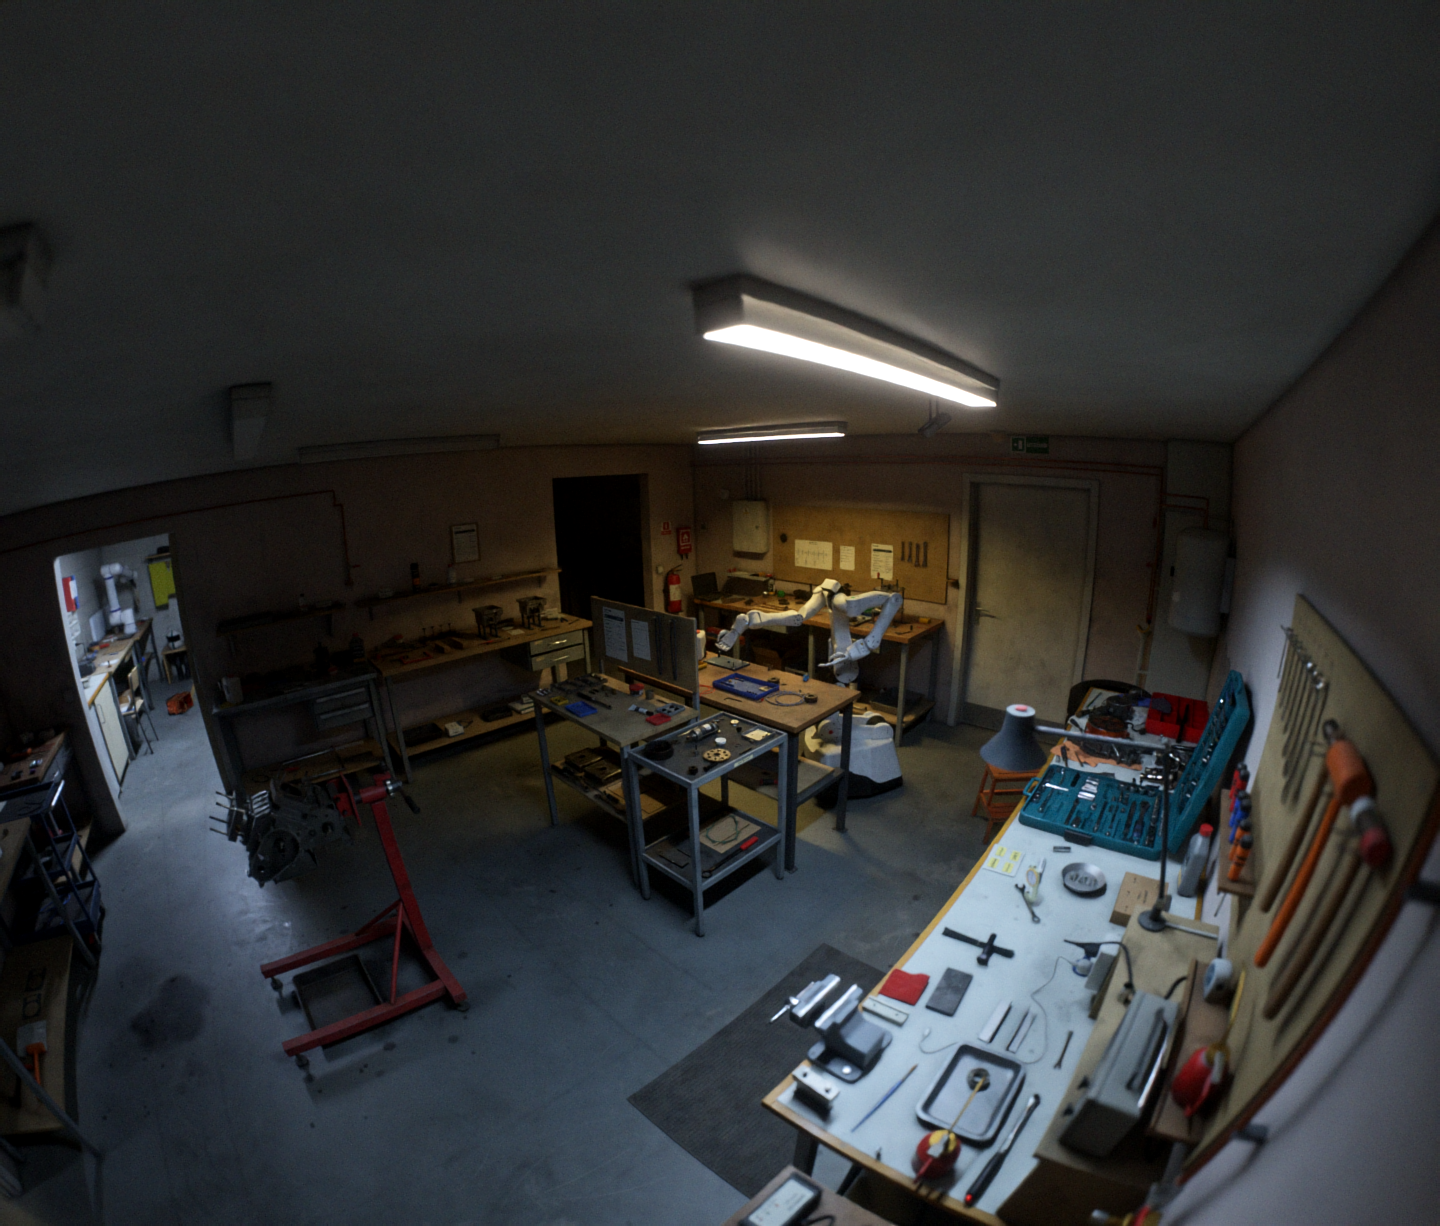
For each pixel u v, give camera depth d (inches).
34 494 60.50
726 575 246.34
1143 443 128.08
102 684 123.70
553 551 205.75
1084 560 150.25
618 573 332.79
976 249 25.78
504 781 157.41
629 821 109.93
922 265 29.30
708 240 26.74
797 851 125.74
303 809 66.83
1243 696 53.05
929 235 24.74
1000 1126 30.52
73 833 68.70
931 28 9.56
